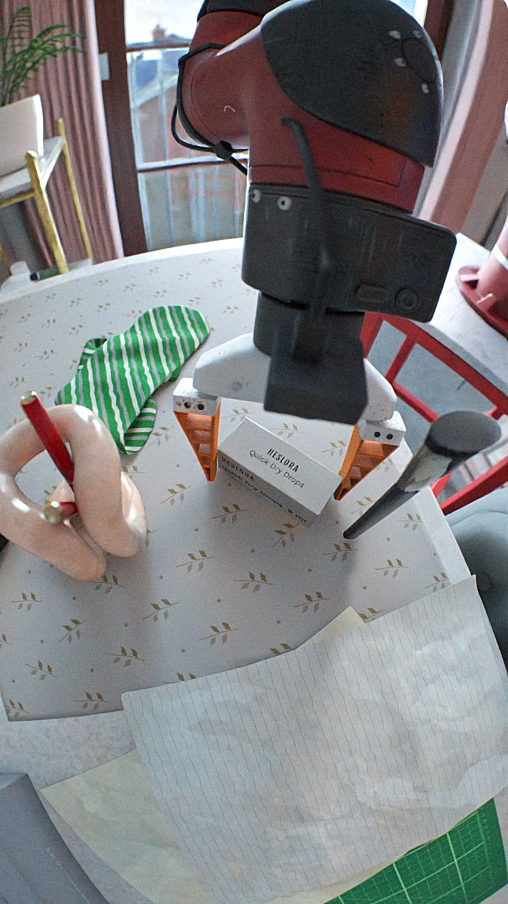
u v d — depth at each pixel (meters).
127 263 0.416
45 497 0.261
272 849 0.137
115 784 0.161
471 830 0.128
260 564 0.248
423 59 0.067
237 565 0.247
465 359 0.408
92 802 0.150
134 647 0.214
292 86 0.086
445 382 1.343
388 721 0.189
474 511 0.288
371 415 0.201
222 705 0.198
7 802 0.113
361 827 0.145
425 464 0.139
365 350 0.540
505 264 0.386
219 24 0.119
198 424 0.235
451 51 0.509
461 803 0.145
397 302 0.147
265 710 0.195
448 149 0.815
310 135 0.099
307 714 0.196
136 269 0.408
